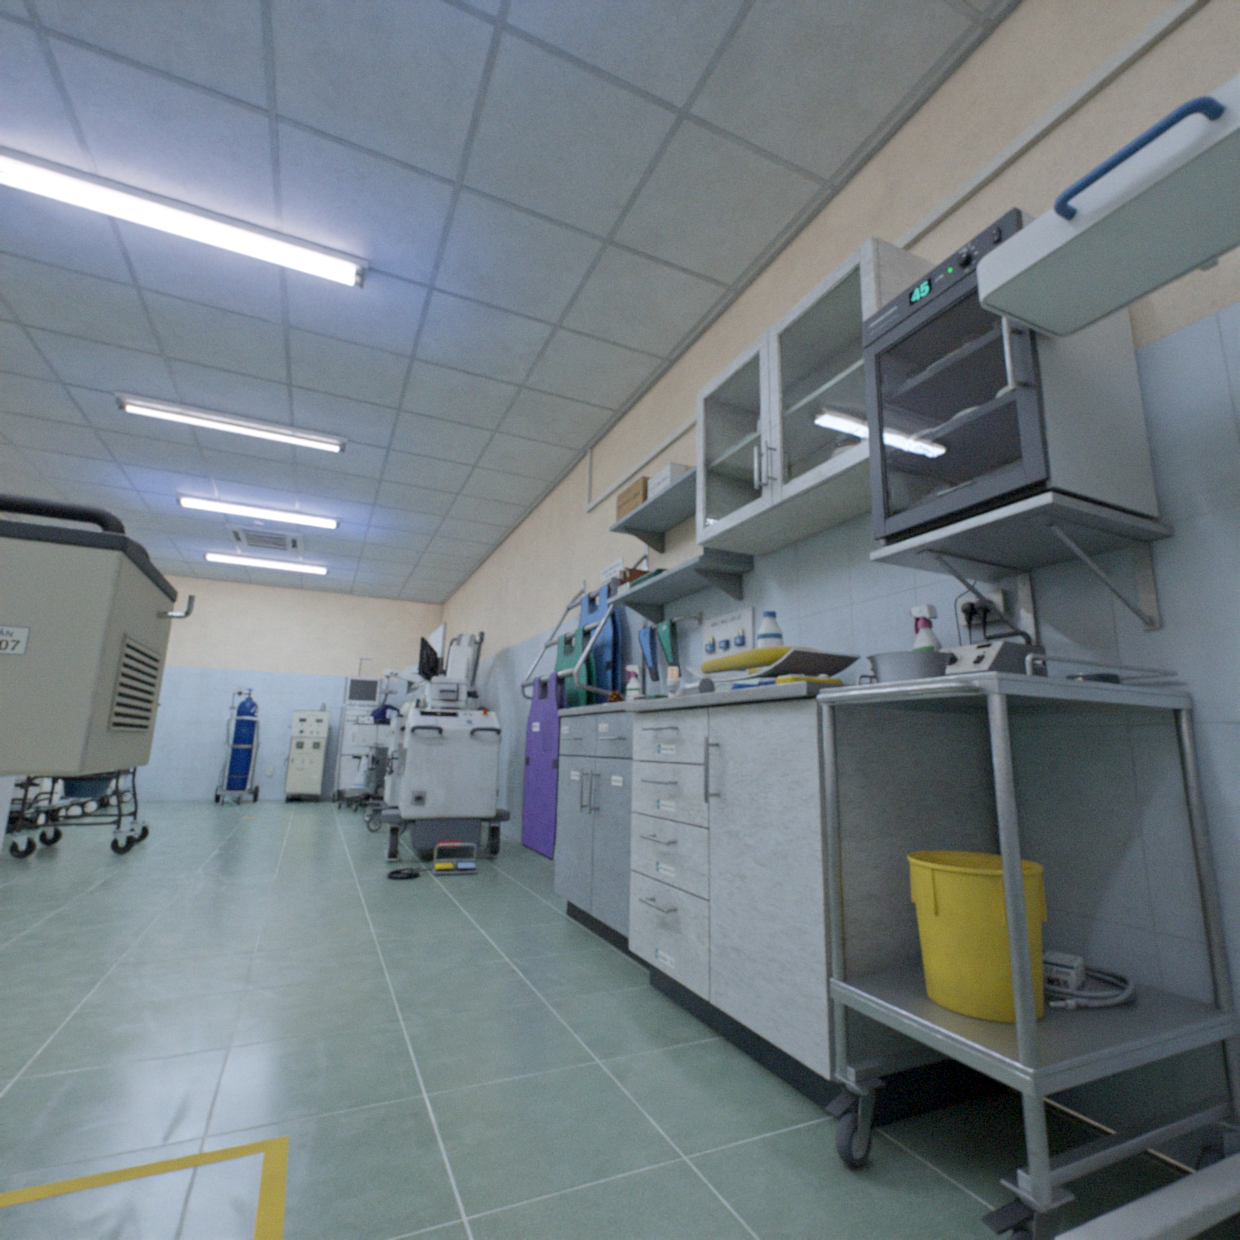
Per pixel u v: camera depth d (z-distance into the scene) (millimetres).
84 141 2225
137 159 2293
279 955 2245
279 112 2110
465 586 8072
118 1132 1219
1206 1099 1123
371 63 1952
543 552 5220
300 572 7845
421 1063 1509
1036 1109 900
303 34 1876
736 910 1573
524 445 4407
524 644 5436
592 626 3402
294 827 5580
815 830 1359
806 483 1886
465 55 1923
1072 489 1190
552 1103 1352
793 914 1393
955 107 1918
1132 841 1316
